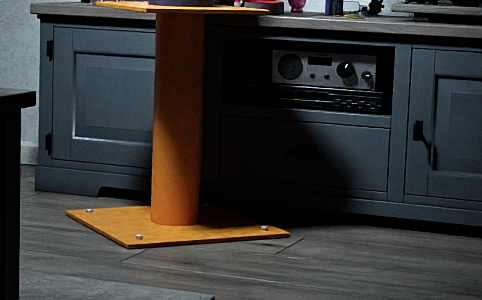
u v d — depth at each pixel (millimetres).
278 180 3647
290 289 2854
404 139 3503
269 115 3632
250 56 3895
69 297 2665
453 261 3186
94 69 3810
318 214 3718
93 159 3848
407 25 3438
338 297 2801
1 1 4405
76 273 2925
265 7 3651
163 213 3418
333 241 3364
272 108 3626
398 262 3153
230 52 3745
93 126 3835
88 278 2828
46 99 3878
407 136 3507
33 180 4097
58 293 2693
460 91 3434
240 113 3662
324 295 2813
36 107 4409
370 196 3557
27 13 4375
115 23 3765
